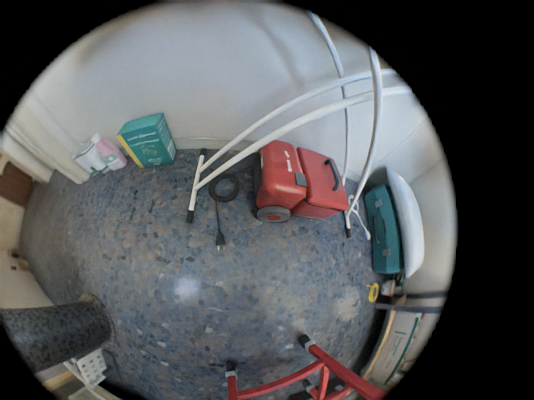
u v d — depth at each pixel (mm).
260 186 403
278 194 351
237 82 269
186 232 511
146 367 350
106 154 469
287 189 338
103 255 490
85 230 522
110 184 585
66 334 154
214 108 390
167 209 536
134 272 473
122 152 601
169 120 443
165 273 474
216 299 449
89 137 419
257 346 393
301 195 341
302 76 181
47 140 187
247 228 512
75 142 404
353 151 389
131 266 479
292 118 371
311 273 461
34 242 506
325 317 404
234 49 141
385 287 357
